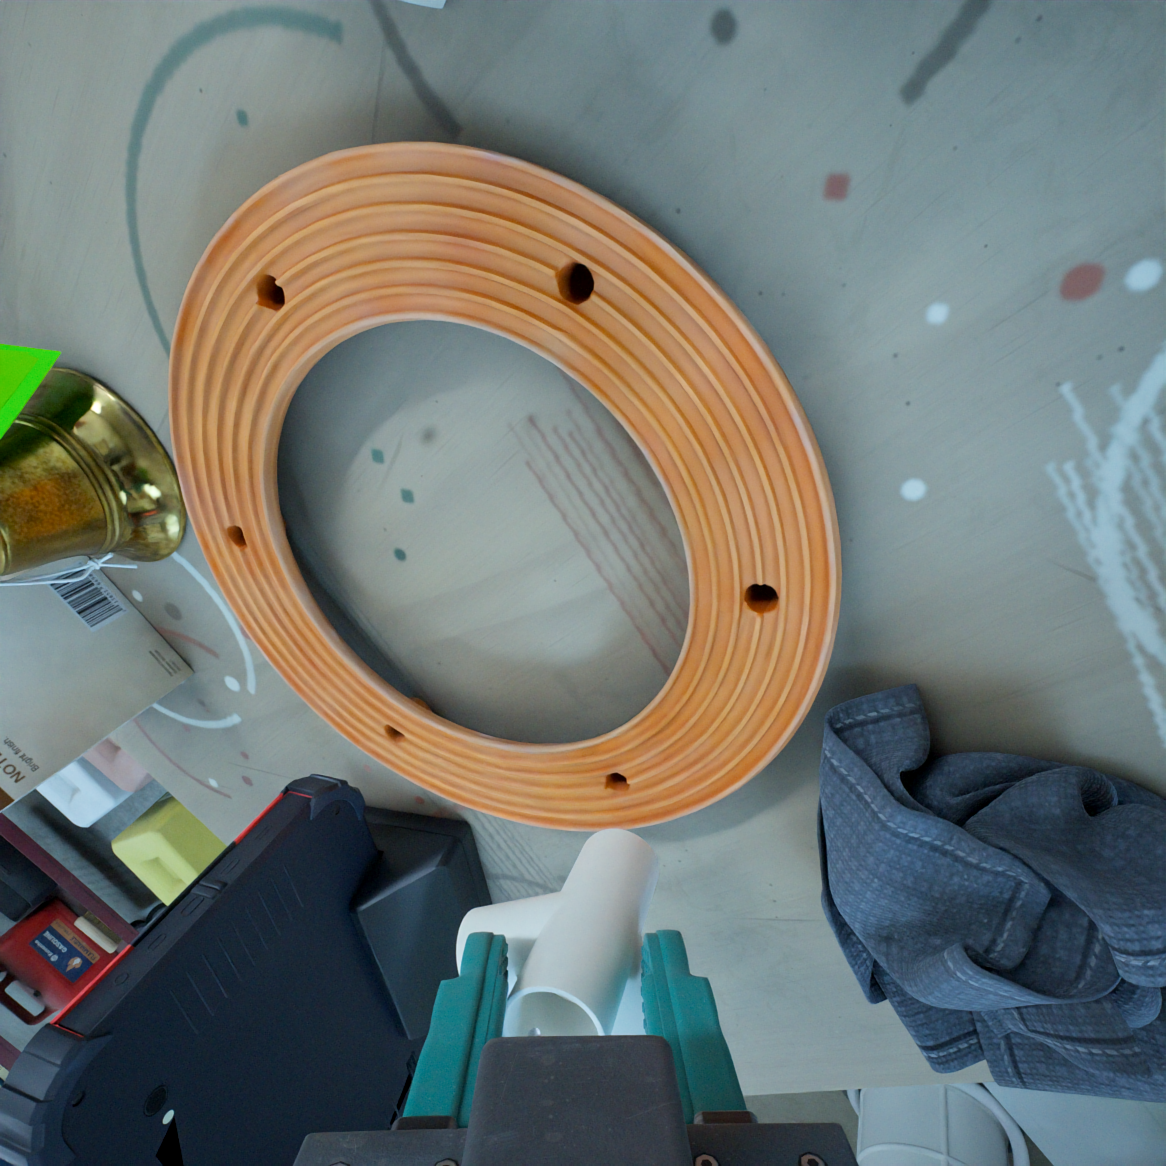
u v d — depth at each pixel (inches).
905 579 8.90
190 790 18.28
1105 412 7.31
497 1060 4.63
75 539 12.12
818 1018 13.73
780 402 7.65
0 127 10.44
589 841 10.39
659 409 8.15
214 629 14.54
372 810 15.42
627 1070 4.55
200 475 11.38
